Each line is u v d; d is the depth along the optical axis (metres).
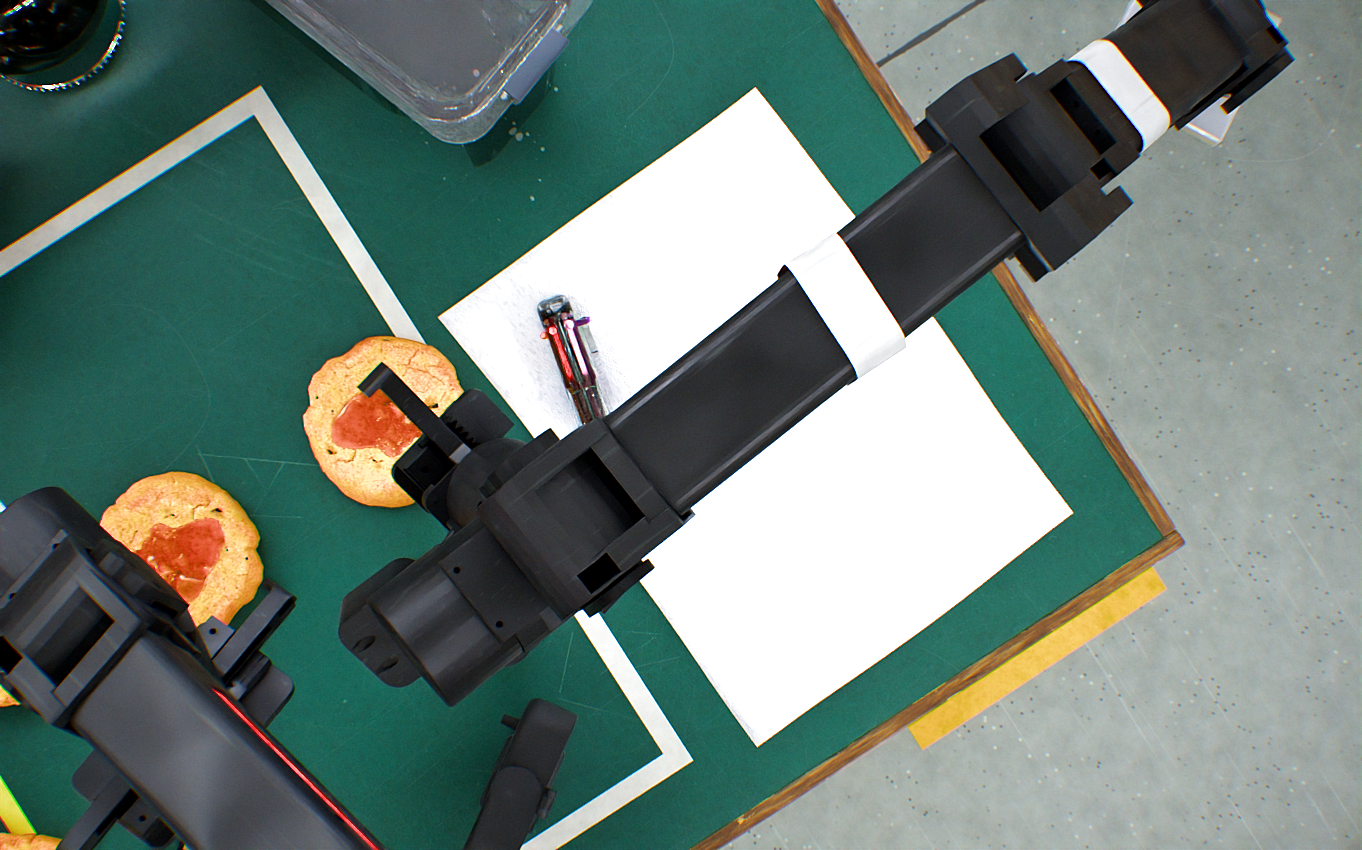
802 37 1.477
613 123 1.472
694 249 1.468
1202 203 2.238
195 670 1.096
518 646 1.162
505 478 1.101
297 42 1.468
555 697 1.455
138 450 1.454
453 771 1.451
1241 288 2.236
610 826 1.452
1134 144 1.179
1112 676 2.216
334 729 1.450
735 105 1.473
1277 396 2.232
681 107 1.473
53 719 1.084
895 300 1.072
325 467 1.442
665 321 1.465
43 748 1.445
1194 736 2.215
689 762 1.455
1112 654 2.217
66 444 1.453
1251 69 1.314
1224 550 2.224
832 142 1.475
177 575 1.432
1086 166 1.123
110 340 1.457
